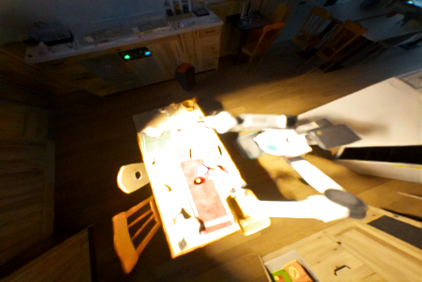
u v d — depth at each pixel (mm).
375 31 1445
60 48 1218
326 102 1895
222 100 1961
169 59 1659
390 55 2306
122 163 1577
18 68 1523
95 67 1440
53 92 2011
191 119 1002
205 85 2104
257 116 343
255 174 1481
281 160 1543
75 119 1878
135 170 859
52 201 1398
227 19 1674
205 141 919
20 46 1327
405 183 1400
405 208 1301
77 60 1302
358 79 2076
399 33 1417
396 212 1289
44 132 1741
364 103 964
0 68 1464
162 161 864
